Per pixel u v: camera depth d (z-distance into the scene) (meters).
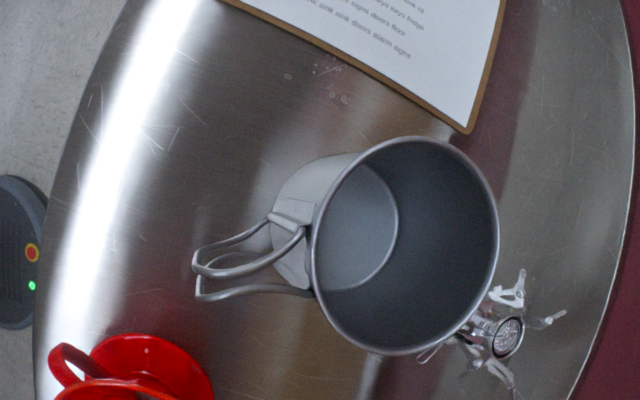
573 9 0.357
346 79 0.277
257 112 0.260
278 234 0.233
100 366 0.191
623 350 0.225
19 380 0.934
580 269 0.297
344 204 0.280
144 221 0.242
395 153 0.218
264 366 0.270
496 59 0.317
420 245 0.261
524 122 0.329
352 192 0.281
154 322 0.246
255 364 0.268
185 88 0.245
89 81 0.225
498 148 0.320
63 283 0.225
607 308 0.251
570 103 0.353
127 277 0.240
